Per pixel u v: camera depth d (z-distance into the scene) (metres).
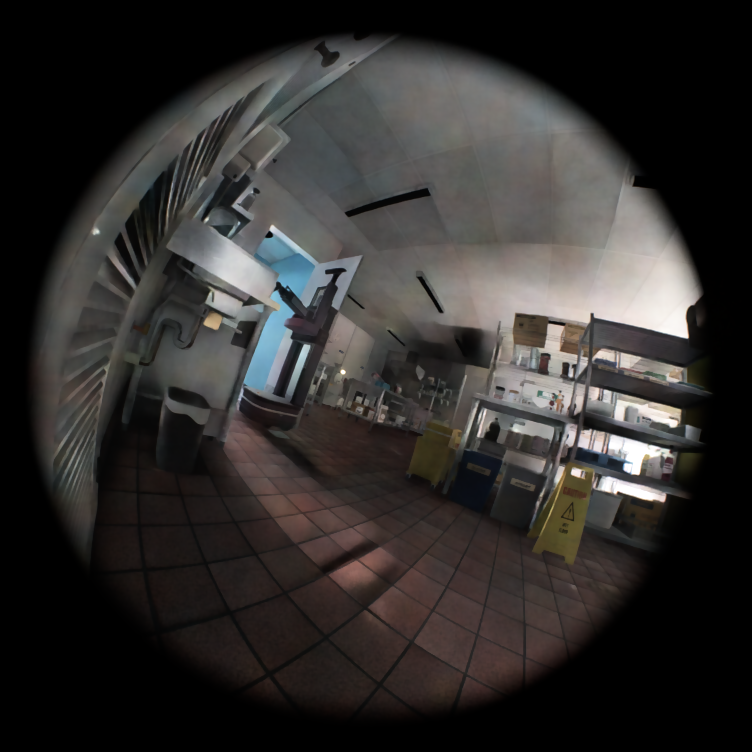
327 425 3.455
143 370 0.770
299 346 2.462
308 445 1.970
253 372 3.502
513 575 0.694
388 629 0.382
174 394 0.807
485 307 3.594
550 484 1.234
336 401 6.642
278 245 3.799
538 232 1.706
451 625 0.415
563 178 1.054
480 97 0.784
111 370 0.310
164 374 0.859
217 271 0.548
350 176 1.923
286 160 1.805
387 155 1.553
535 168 1.115
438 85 0.798
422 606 0.487
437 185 1.731
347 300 5.600
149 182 0.105
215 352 1.059
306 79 0.281
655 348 1.056
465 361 6.885
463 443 1.710
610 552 0.907
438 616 0.449
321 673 0.229
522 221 1.690
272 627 0.302
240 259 0.592
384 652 0.309
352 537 0.805
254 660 0.212
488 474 1.551
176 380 0.914
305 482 1.187
